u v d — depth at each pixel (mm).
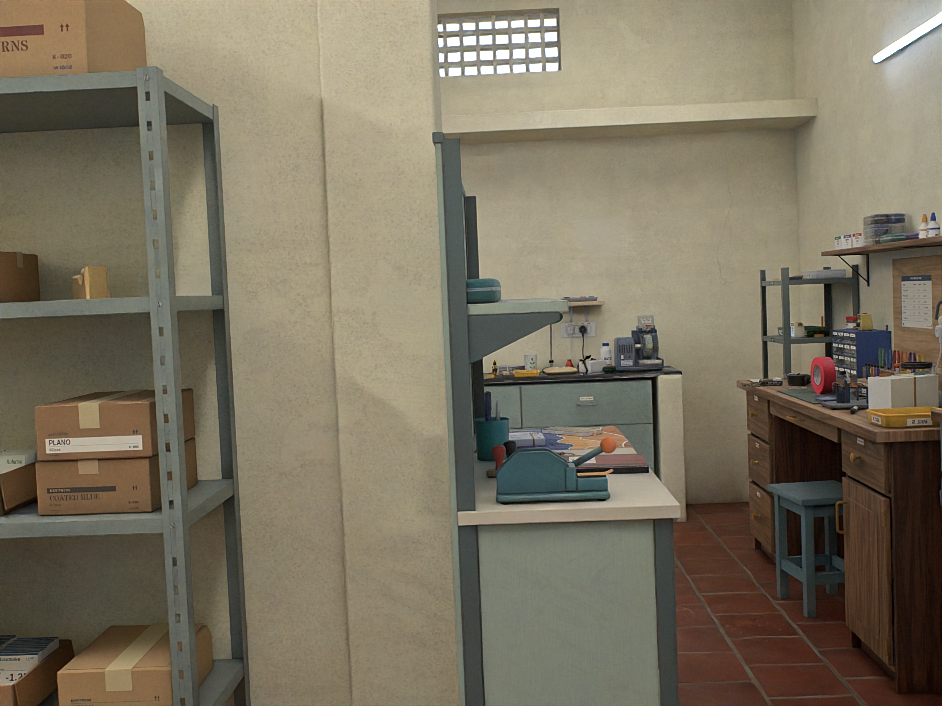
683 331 5799
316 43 2084
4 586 2166
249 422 2130
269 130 2096
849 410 3497
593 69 5738
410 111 2040
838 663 3318
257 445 2132
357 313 2065
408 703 2104
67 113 1928
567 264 5801
